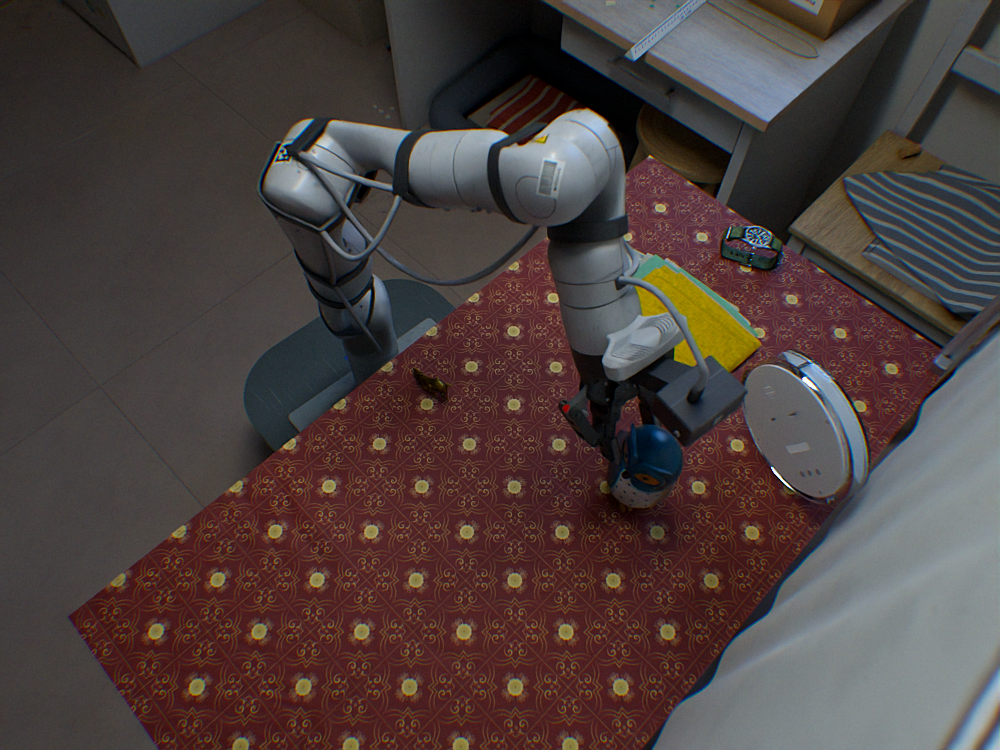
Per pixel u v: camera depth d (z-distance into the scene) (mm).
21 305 1901
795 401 786
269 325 1880
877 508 648
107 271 1959
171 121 2245
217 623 796
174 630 791
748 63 1285
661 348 648
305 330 1520
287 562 829
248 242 2014
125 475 1673
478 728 748
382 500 867
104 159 2162
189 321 1883
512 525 854
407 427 915
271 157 776
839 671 361
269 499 866
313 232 773
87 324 1875
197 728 745
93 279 1945
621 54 1407
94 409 1755
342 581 820
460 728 748
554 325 993
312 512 859
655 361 666
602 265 628
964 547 349
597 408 757
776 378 803
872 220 1480
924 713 249
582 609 808
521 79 2314
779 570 832
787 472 856
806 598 582
